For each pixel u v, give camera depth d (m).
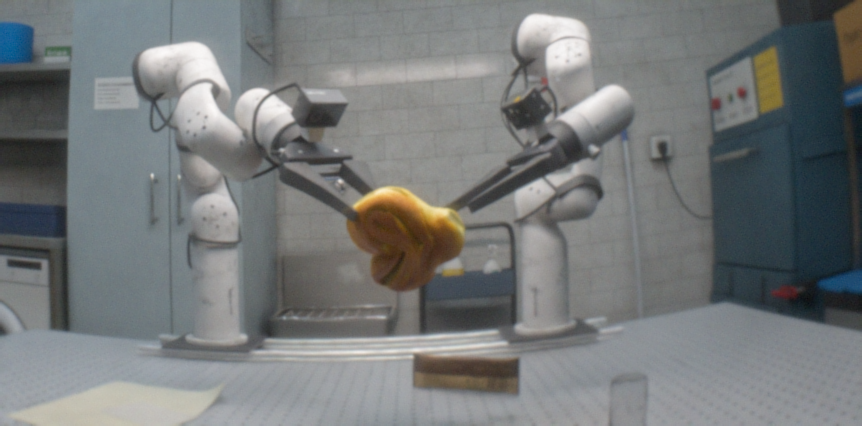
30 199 2.945
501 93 2.695
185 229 2.247
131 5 2.516
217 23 2.432
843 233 1.554
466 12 2.816
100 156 2.376
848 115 1.576
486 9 2.803
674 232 2.383
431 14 2.842
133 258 2.249
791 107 1.713
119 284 2.231
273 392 1.000
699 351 0.895
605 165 2.526
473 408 0.833
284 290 2.607
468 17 2.808
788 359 0.707
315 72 2.868
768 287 1.704
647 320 1.238
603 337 1.134
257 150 1.109
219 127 1.063
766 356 0.757
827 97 1.689
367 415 0.849
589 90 1.035
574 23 1.276
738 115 2.095
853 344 0.658
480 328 2.443
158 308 2.183
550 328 1.180
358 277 2.569
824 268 1.535
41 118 3.045
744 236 1.945
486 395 0.891
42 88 3.086
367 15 2.894
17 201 2.954
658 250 2.378
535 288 1.223
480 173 2.622
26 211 2.346
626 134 2.510
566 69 1.031
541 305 1.206
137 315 2.188
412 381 1.030
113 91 2.435
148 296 2.202
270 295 2.510
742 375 0.708
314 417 0.852
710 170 2.299
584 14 2.713
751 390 0.637
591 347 1.096
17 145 3.031
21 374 1.020
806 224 1.600
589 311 2.370
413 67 2.795
